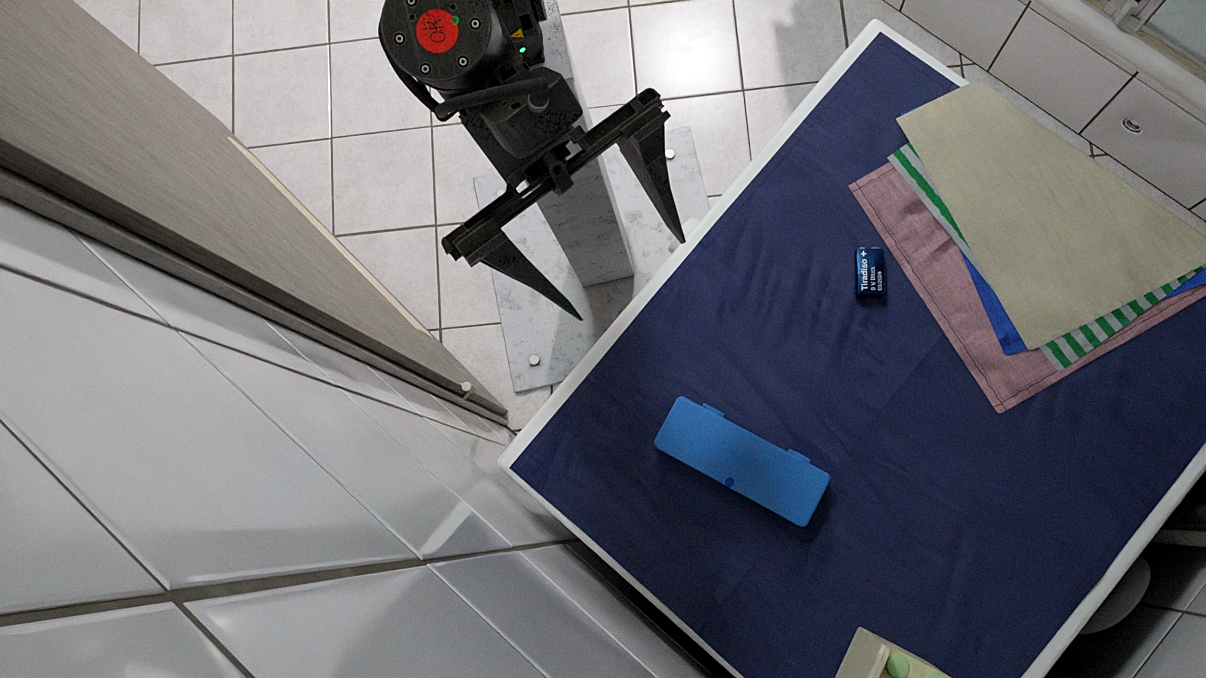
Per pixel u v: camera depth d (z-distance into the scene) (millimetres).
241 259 823
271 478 457
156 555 300
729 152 1886
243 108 2013
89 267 548
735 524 930
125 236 637
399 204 1937
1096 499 900
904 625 897
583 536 944
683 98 1918
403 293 1901
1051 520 899
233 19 2056
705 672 965
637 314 979
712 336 966
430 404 1223
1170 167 1706
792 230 977
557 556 907
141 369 454
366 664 347
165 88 1588
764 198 987
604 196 1392
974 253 950
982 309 942
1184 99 1538
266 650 299
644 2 1964
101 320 475
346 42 2018
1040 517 899
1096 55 1601
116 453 346
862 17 1909
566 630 650
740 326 965
